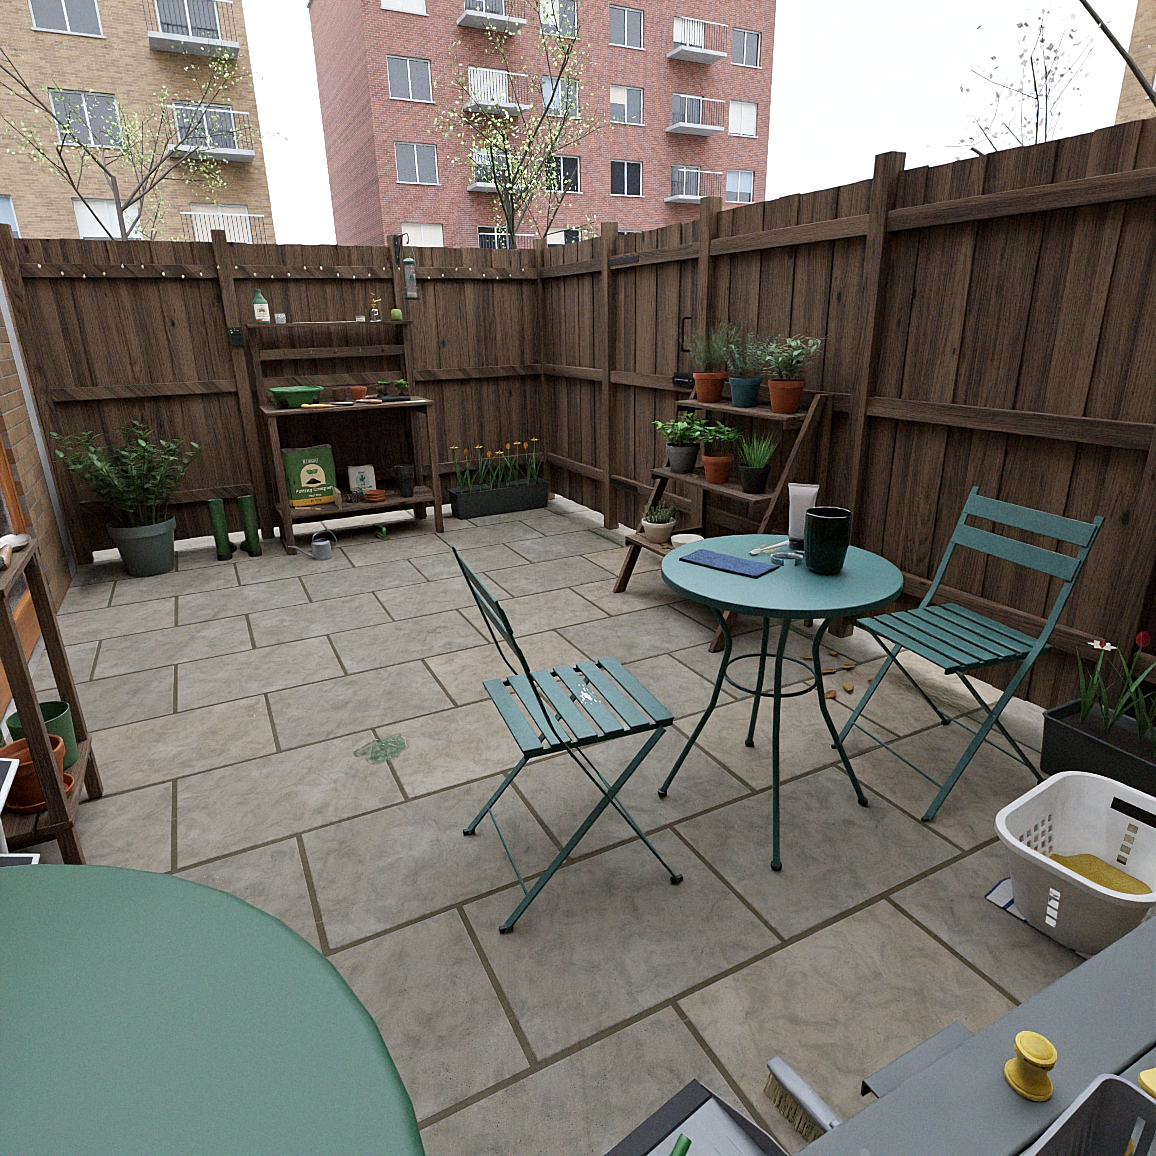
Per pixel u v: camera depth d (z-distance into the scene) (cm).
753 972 157.3
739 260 340.9
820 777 223.0
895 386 276.1
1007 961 158.5
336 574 413.3
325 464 462.5
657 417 423.4
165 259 420.0
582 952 163.2
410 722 258.7
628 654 306.9
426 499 478.5
